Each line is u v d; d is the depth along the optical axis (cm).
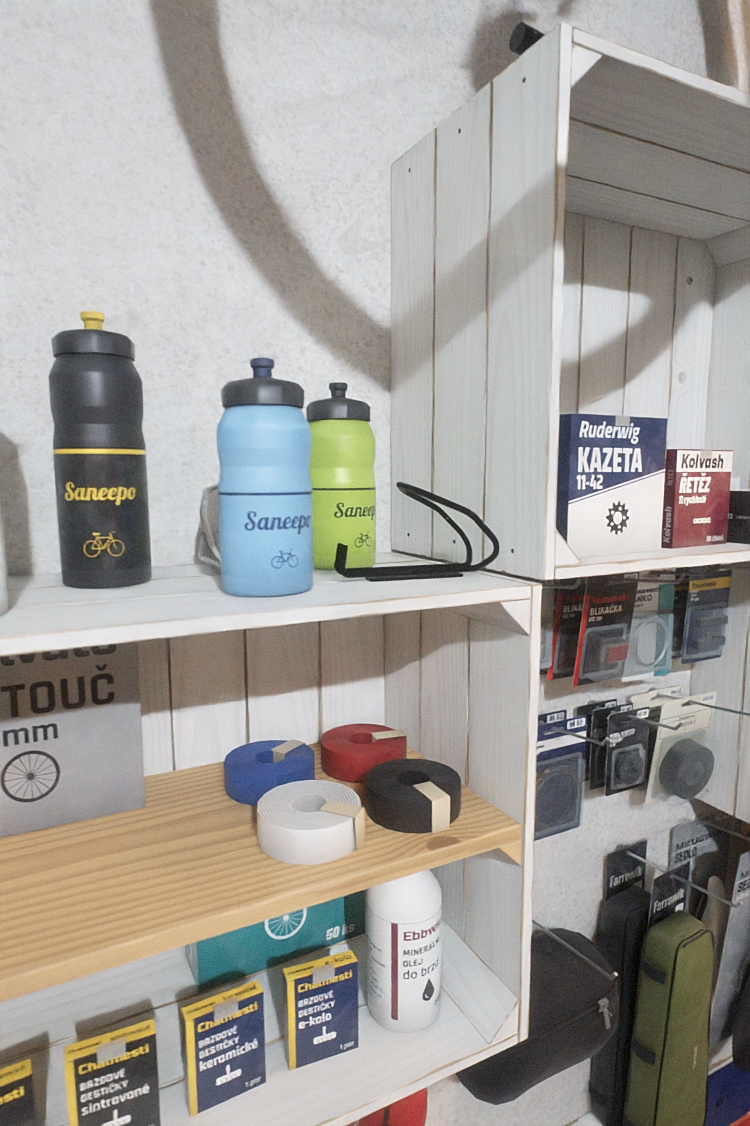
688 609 97.4
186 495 71.4
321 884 52.6
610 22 88.7
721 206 86.5
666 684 109.5
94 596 53.3
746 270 97.3
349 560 66.4
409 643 77.8
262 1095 57.6
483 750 66.1
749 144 70.1
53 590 56.1
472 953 70.0
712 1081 122.9
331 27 72.3
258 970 71.9
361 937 77.4
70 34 61.7
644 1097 101.2
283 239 72.8
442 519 72.3
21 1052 62.0
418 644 76.0
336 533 65.8
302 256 73.9
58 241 63.3
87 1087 51.6
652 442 68.1
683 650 98.6
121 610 47.8
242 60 68.7
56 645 41.6
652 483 68.8
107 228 65.0
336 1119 55.6
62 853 56.9
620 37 89.7
